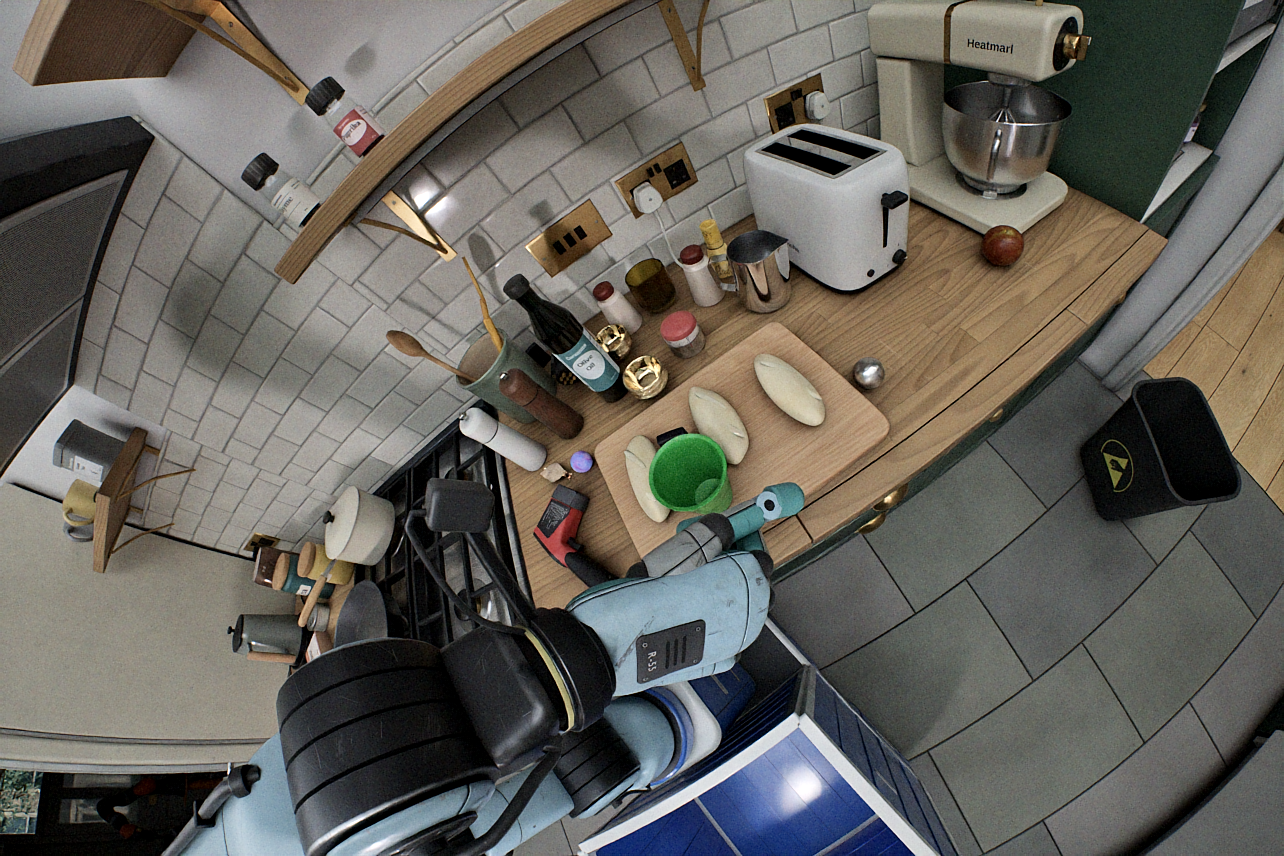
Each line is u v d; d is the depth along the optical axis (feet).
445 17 0.948
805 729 1.461
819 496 1.331
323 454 2.329
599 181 1.799
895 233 1.385
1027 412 3.198
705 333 1.970
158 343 1.180
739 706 2.250
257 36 0.650
